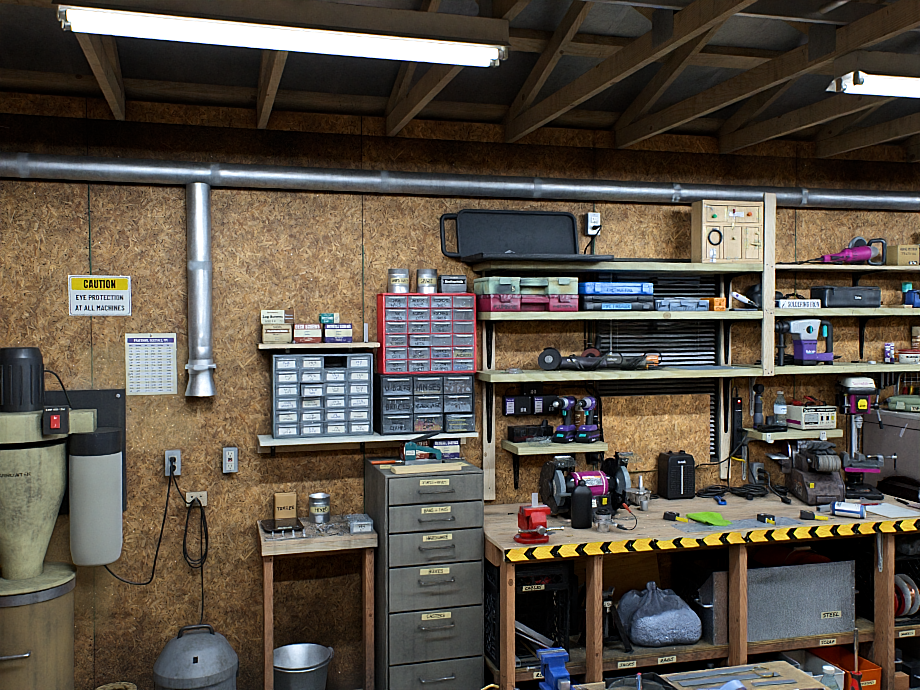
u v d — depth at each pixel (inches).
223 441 162.00
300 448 165.10
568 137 178.91
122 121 155.76
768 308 179.02
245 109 161.39
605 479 166.21
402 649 149.80
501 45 100.49
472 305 168.75
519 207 176.46
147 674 159.63
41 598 139.75
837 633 167.80
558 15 148.09
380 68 158.34
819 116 157.66
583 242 180.49
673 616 159.91
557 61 152.26
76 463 143.82
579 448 170.46
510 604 145.78
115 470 146.19
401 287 164.94
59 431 138.42
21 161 147.04
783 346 182.36
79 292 154.58
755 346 192.29
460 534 152.04
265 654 150.07
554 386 179.66
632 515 167.34
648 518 164.89
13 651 138.19
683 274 188.05
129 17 91.43
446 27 100.47
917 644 185.72
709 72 169.46
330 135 165.74
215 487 161.86
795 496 185.20
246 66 154.42
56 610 142.16
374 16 98.19
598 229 179.06
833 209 196.65
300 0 95.94
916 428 184.74
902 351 192.83
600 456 182.24
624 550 149.89
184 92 157.79
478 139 173.70
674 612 160.15
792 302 181.93
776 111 186.64
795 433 186.00
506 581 145.54
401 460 164.19
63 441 147.01
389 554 148.71
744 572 157.81
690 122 185.26
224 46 148.48
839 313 184.56
